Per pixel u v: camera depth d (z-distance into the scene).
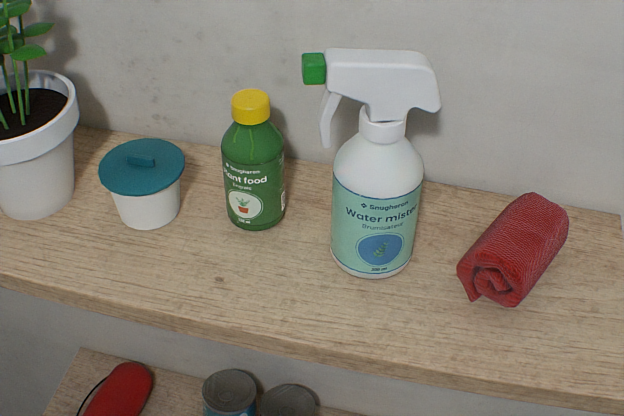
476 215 0.587
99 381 0.923
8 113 0.556
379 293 0.523
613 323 0.499
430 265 0.544
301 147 0.633
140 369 0.897
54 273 0.532
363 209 0.485
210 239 0.563
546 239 0.494
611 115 0.532
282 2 0.541
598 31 0.489
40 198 0.561
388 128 0.457
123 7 0.578
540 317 0.505
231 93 0.612
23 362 1.055
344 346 0.486
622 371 0.466
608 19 0.480
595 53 0.501
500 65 0.530
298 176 0.622
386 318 0.505
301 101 0.600
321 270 0.539
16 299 0.932
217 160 0.638
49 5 0.593
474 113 0.565
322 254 0.552
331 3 0.532
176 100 0.632
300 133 0.623
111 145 0.654
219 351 0.880
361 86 0.438
